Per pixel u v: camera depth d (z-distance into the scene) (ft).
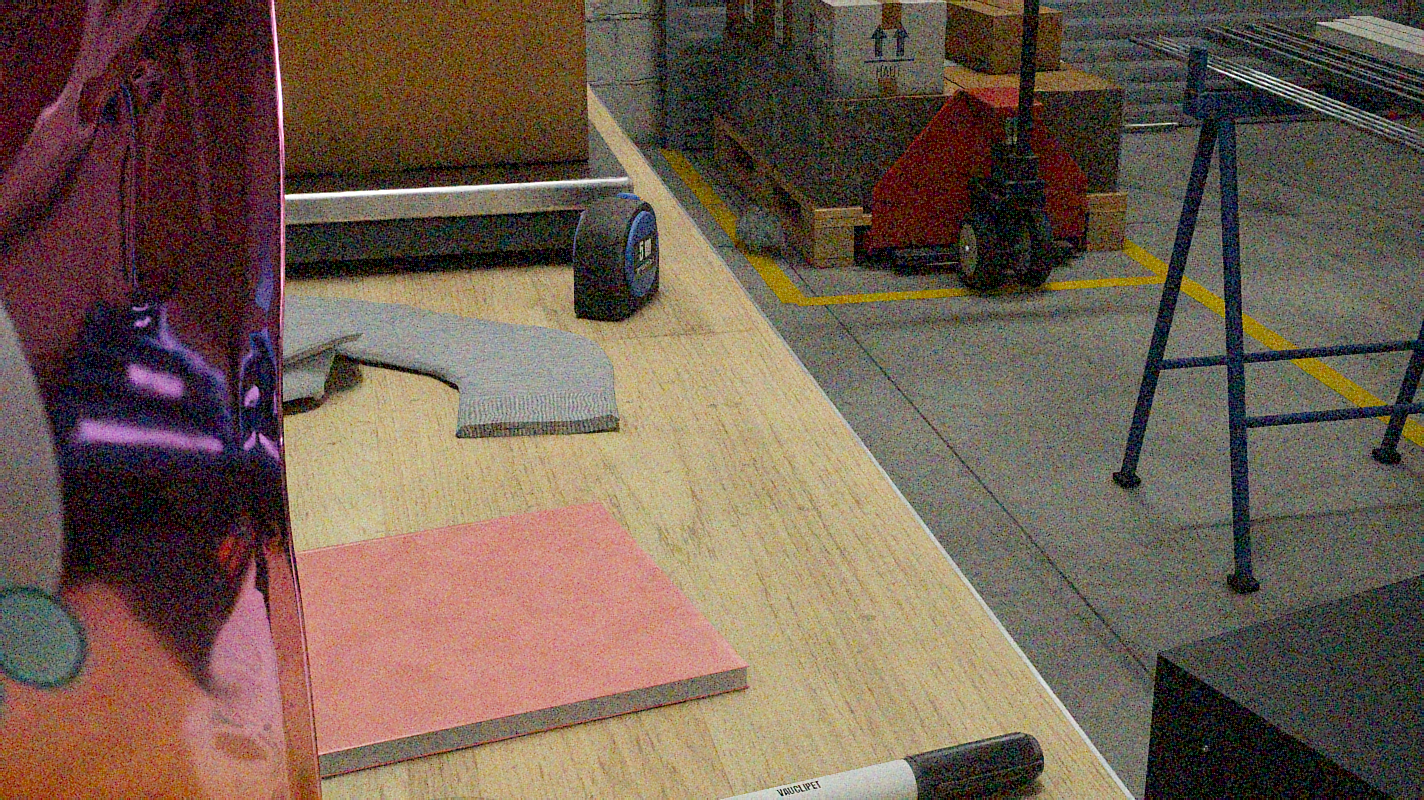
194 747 1.244
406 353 3.434
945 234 14.566
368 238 3.959
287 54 3.920
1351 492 10.364
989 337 12.980
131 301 1.152
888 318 13.397
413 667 2.280
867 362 12.480
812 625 2.456
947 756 2.036
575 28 4.035
